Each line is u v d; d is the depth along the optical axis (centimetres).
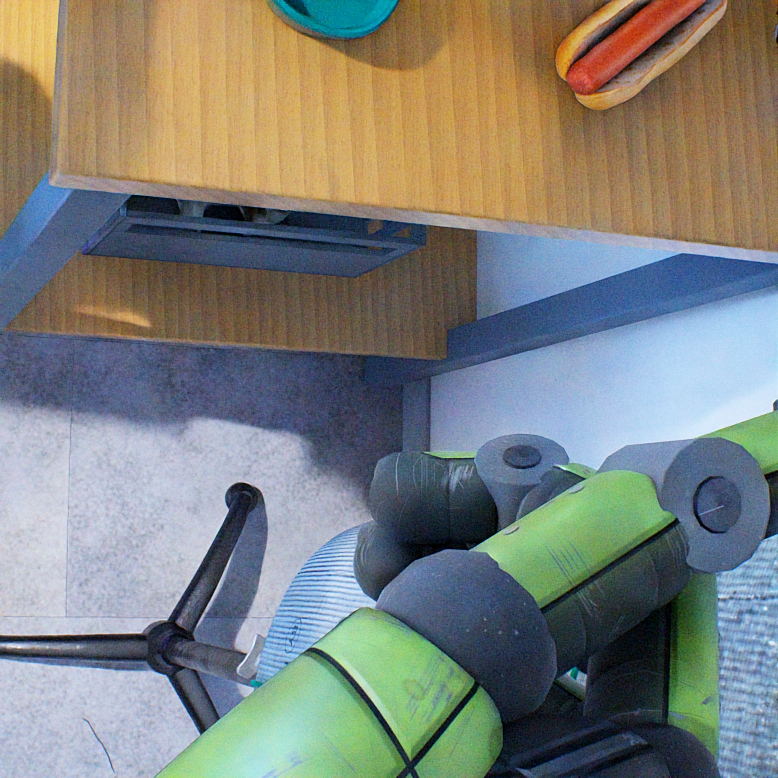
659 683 16.9
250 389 163.3
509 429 145.9
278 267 138.5
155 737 154.5
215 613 158.7
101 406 156.4
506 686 15.6
